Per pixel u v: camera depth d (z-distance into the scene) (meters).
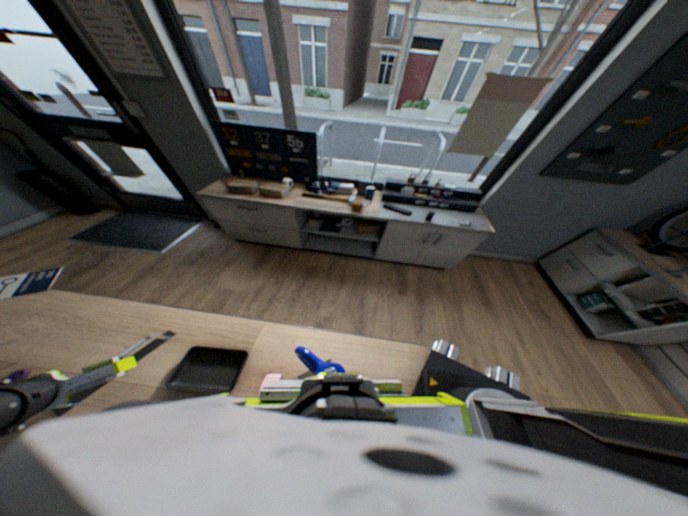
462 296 1.621
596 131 1.011
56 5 0.905
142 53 1.006
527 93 1.004
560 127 1.032
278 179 1.587
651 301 1.271
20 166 1.723
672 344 1.241
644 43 0.771
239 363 0.390
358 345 0.436
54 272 0.513
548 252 1.840
